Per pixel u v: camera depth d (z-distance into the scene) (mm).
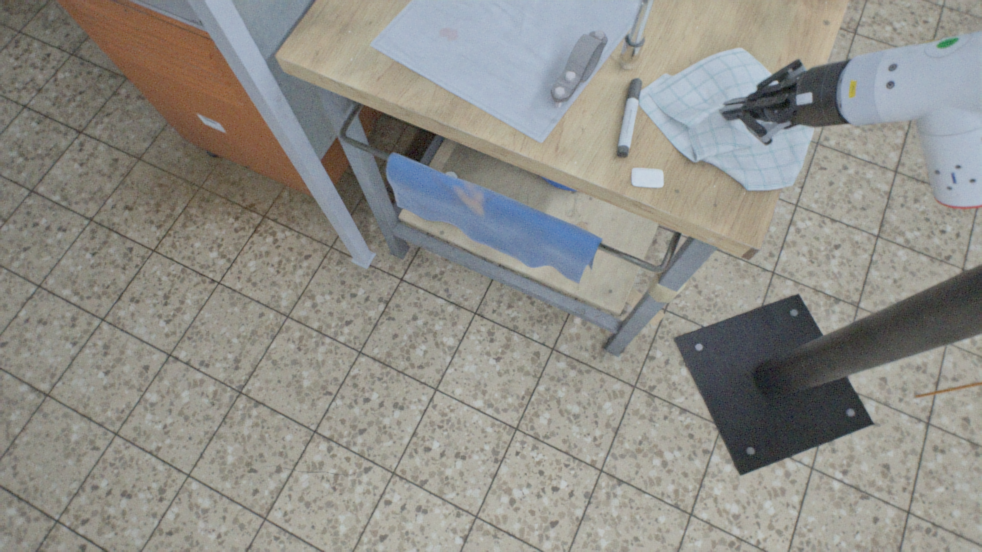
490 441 1518
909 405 1522
